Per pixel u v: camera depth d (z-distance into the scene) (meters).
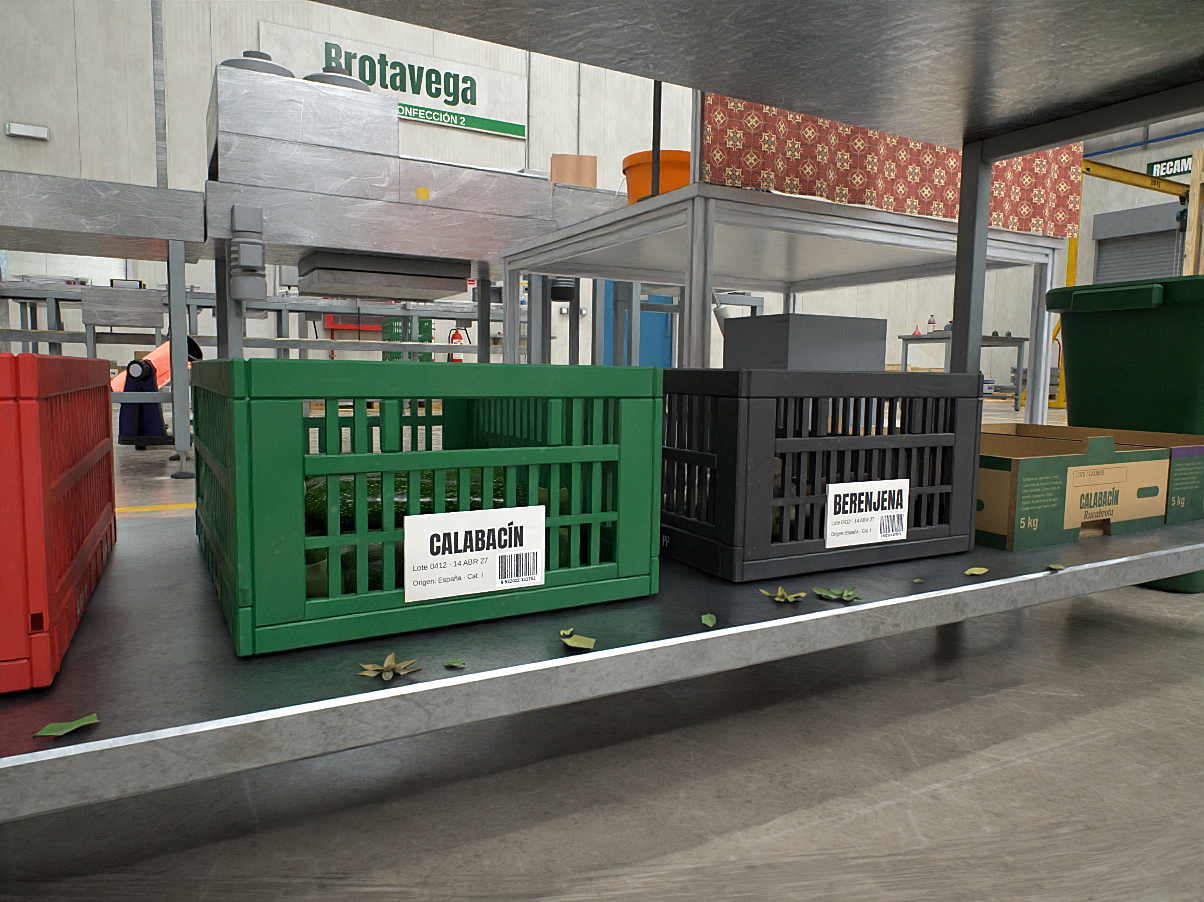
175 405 2.609
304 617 0.481
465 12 0.996
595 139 10.077
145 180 7.757
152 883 0.573
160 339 4.616
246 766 0.398
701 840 0.637
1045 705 0.911
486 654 0.488
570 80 9.841
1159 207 13.602
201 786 0.706
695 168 1.570
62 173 7.432
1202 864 0.616
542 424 0.765
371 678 0.447
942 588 0.658
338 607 0.491
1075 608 1.300
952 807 0.691
